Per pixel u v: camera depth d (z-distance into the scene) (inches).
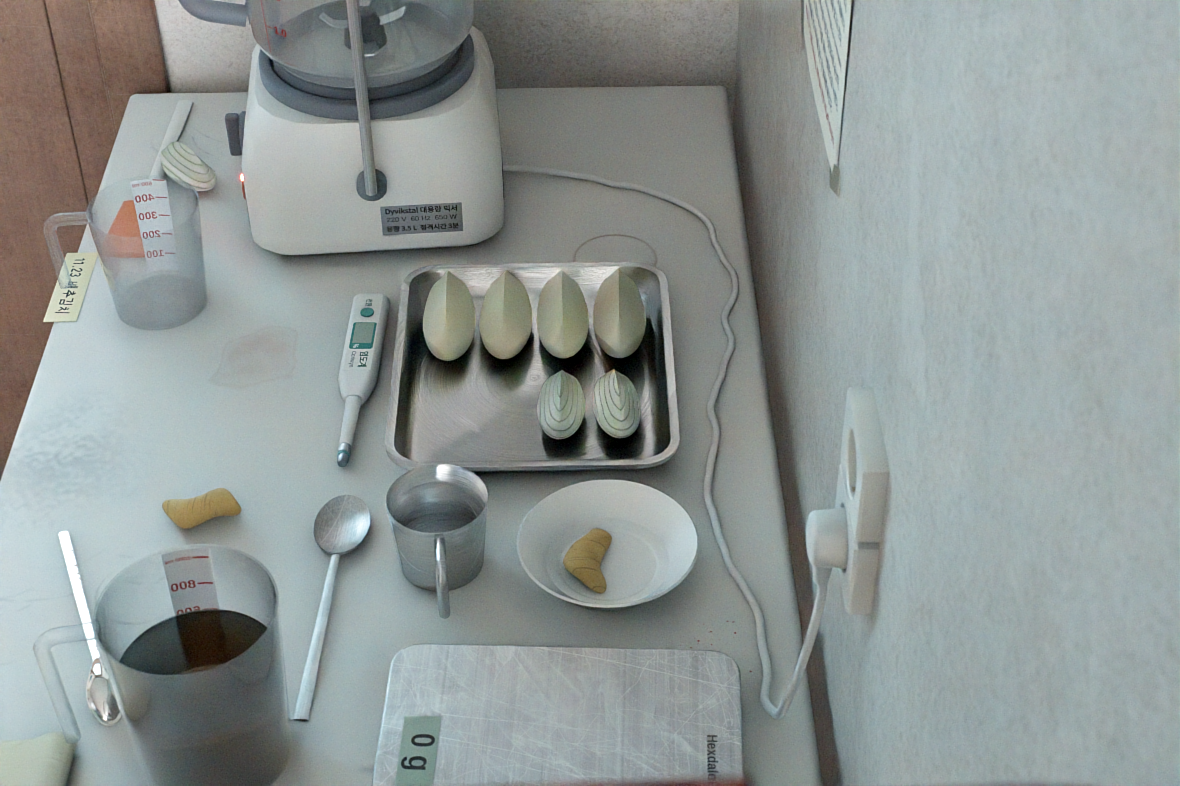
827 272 48.62
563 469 55.74
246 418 58.17
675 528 53.04
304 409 58.48
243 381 59.57
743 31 71.54
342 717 48.87
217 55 74.30
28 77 79.83
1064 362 25.07
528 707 48.06
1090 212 23.69
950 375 32.76
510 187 68.00
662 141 70.30
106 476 56.16
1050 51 25.56
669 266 64.15
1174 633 20.59
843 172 45.45
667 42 74.19
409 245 64.06
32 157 82.42
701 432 57.47
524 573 52.87
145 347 60.96
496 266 62.77
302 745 48.17
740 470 56.12
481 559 52.53
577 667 49.09
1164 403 20.82
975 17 30.29
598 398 57.65
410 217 63.29
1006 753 28.86
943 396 33.42
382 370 59.93
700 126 71.09
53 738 47.64
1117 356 22.60
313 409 58.47
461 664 49.21
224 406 58.62
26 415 58.41
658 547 53.14
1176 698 20.55
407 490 52.67
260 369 60.03
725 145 70.05
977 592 30.80
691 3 73.09
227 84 75.15
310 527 54.39
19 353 89.50
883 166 39.54
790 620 51.39
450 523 53.80
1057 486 25.54
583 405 57.67
